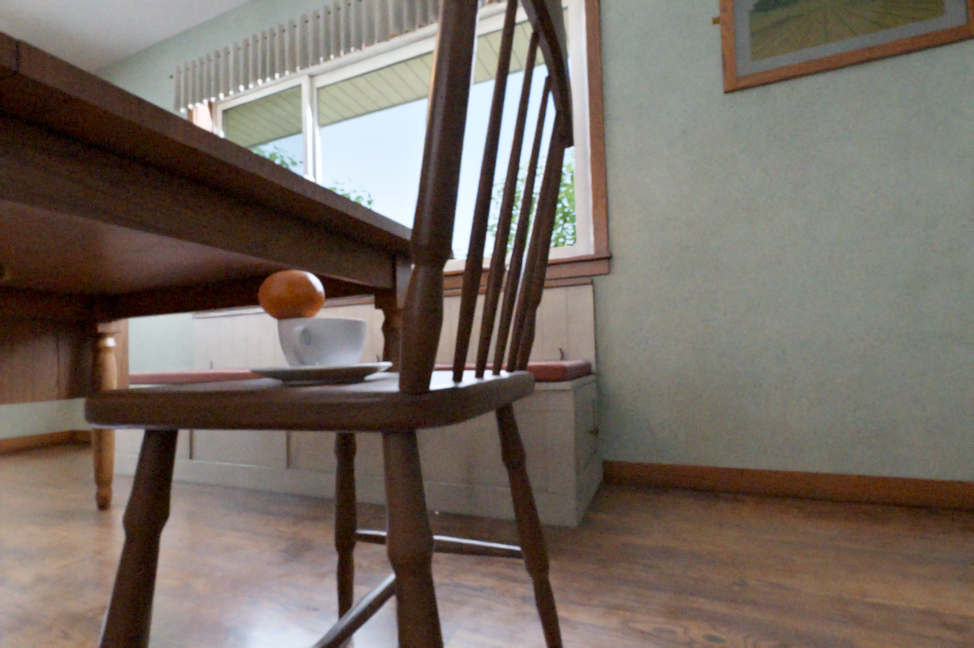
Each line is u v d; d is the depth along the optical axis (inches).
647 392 60.92
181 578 38.05
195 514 54.31
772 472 54.83
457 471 52.30
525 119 18.15
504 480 50.08
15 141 16.83
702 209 58.81
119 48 103.85
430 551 13.69
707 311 58.34
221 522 51.28
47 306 53.30
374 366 18.31
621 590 34.02
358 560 40.47
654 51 61.47
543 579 25.72
